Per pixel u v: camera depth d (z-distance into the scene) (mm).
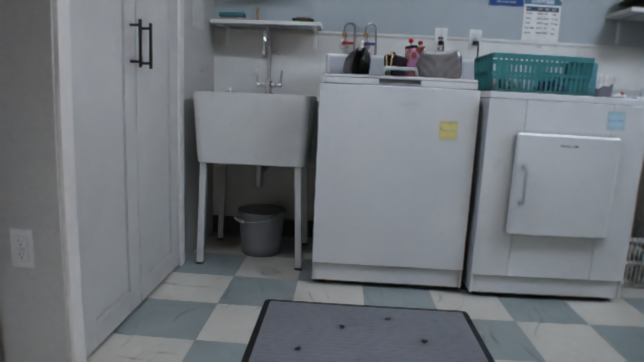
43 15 1205
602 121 1947
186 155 2370
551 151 1947
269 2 2704
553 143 1941
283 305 1943
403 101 2017
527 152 1953
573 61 2031
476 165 2106
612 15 2542
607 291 2085
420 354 1607
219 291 2063
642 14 2399
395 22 2686
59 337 1365
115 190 1639
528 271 2076
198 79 2495
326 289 2139
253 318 1829
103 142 1536
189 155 2417
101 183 1537
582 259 2054
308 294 2076
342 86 2020
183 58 2202
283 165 2253
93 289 1500
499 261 2075
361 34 2700
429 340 1705
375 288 2174
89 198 1451
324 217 2124
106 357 1505
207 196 2792
